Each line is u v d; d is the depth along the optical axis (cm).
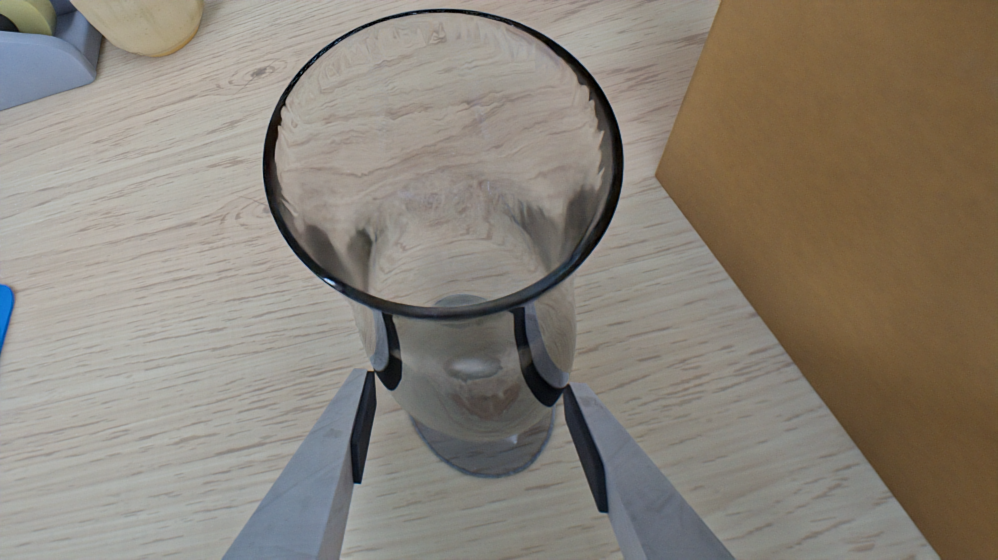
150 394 24.2
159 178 32.0
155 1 34.1
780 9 14.6
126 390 24.6
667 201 23.6
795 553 16.3
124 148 34.3
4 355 27.3
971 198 11.4
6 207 33.7
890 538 16.0
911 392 14.5
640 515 9.9
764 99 16.3
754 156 17.5
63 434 24.1
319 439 12.7
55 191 33.5
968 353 12.6
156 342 25.6
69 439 23.9
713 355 19.8
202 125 33.8
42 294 29.0
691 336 20.3
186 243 28.7
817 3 13.5
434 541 18.6
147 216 30.4
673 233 22.8
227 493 21.0
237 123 33.1
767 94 16.1
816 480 17.1
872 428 16.3
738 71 17.0
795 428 18.0
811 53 14.1
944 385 13.5
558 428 19.6
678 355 20.1
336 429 13.0
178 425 23.1
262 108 33.3
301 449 12.3
